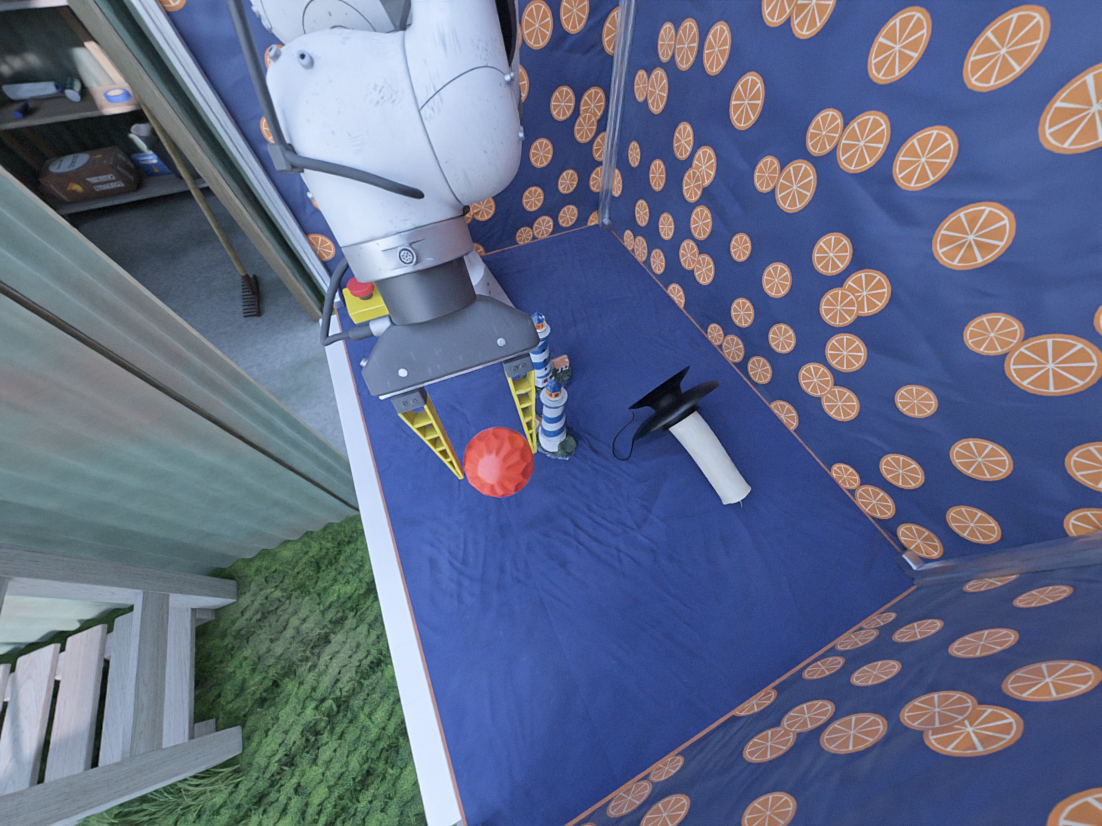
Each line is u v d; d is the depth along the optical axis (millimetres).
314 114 168
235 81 438
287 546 1346
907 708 259
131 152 2354
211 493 970
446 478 517
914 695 269
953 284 334
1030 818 156
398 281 217
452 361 259
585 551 471
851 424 474
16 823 616
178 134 1184
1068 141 252
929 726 233
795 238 450
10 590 757
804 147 403
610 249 779
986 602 338
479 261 617
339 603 1256
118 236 2219
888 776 214
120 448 738
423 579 451
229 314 1911
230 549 1199
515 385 302
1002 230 295
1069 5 234
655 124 585
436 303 227
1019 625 282
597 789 359
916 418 403
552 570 459
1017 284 299
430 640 419
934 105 303
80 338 572
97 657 1090
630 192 706
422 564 460
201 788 911
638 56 565
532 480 517
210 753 968
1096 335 272
